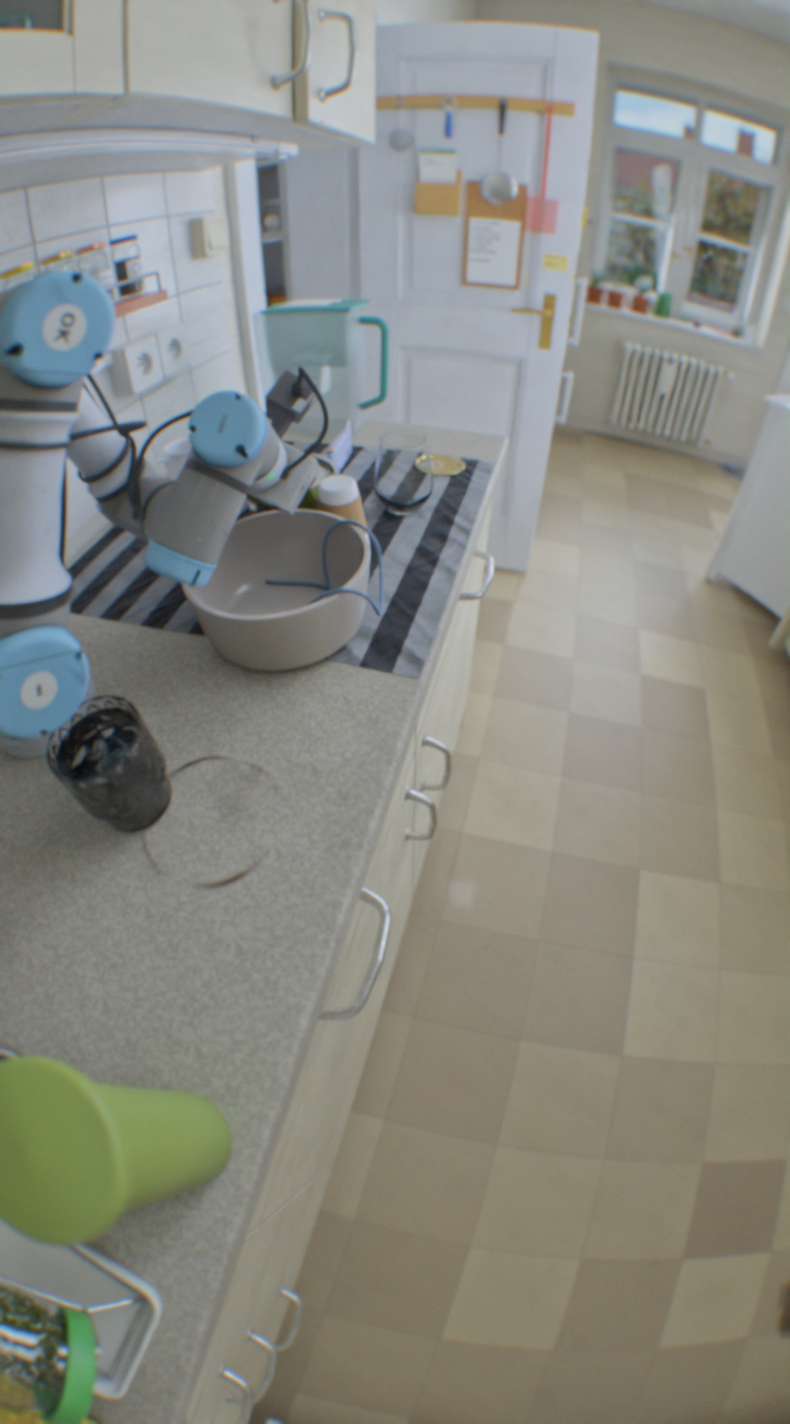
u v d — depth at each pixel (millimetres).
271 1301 451
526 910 1278
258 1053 318
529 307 1309
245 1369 344
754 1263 645
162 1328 171
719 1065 997
